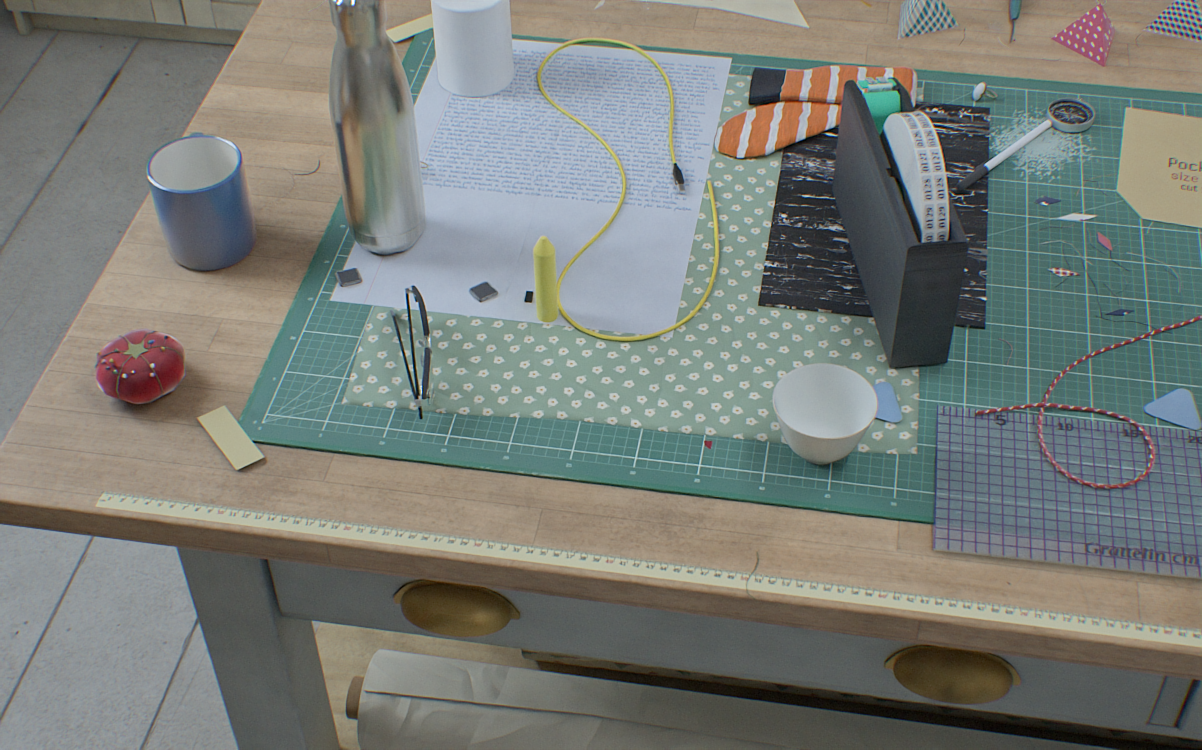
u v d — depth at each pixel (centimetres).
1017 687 129.8
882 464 130.0
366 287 145.4
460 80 164.1
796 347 139.4
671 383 136.6
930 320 133.7
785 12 175.8
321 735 157.9
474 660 172.3
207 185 150.3
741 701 157.6
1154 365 137.4
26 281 286.8
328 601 137.6
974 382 136.2
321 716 157.1
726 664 134.3
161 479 130.3
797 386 130.1
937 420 132.9
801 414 131.3
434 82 167.3
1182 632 118.6
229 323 142.9
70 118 320.3
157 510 128.0
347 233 150.8
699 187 154.7
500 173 156.6
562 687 158.1
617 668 167.7
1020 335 140.1
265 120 163.7
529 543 125.2
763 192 154.1
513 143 159.9
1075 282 144.8
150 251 149.8
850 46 171.5
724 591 121.8
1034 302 143.0
